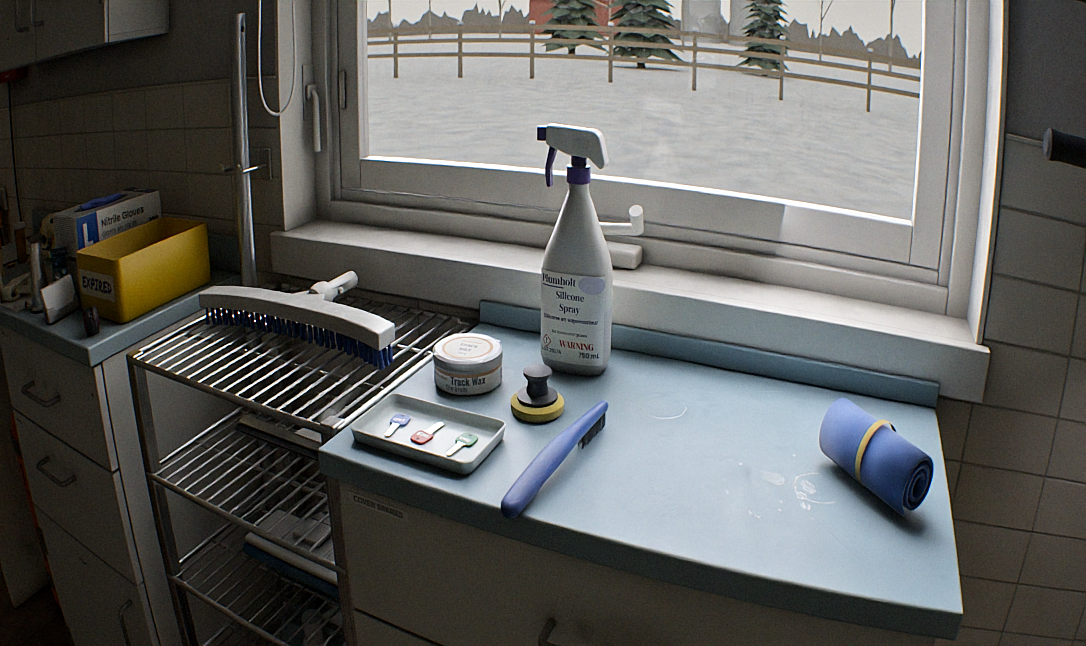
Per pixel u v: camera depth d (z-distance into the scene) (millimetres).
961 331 954
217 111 1395
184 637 1217
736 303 1041
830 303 1049
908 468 692
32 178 1812
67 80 1633
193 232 1333
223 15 1338
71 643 1529
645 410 949
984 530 958
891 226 1033
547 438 886
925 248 1016
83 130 1631
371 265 1287
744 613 686
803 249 1102
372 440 852
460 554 816
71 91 1632
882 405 948
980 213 938
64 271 1269
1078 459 865
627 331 1107
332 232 1373
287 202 1378
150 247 1231
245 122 1303
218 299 1179
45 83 1690
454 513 785
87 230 1274
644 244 1197
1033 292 855
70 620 1491
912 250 1026
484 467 828
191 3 1369
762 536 707
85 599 1398
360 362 1379
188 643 1217
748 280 1136
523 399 928
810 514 735
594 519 742
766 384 1013
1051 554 911
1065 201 805
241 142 1305
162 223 1427
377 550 872
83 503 1268
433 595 851
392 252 1261
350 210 1428
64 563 1409
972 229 963
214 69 1379
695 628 713
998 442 923
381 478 818
